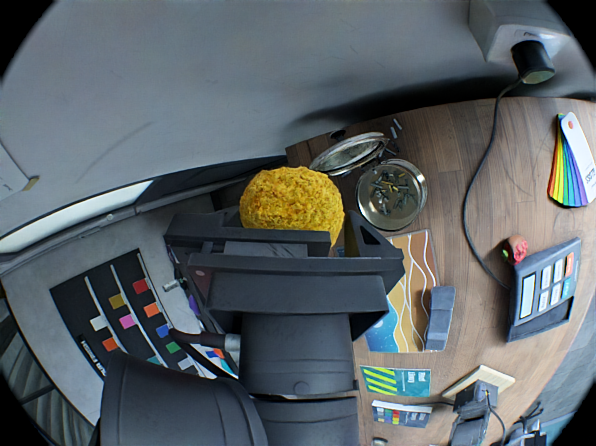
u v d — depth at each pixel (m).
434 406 0.416
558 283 0.164
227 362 1.854
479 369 0.304
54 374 0.524
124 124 0.179
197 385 0.052
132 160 0.310
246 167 1.223
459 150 0.270
